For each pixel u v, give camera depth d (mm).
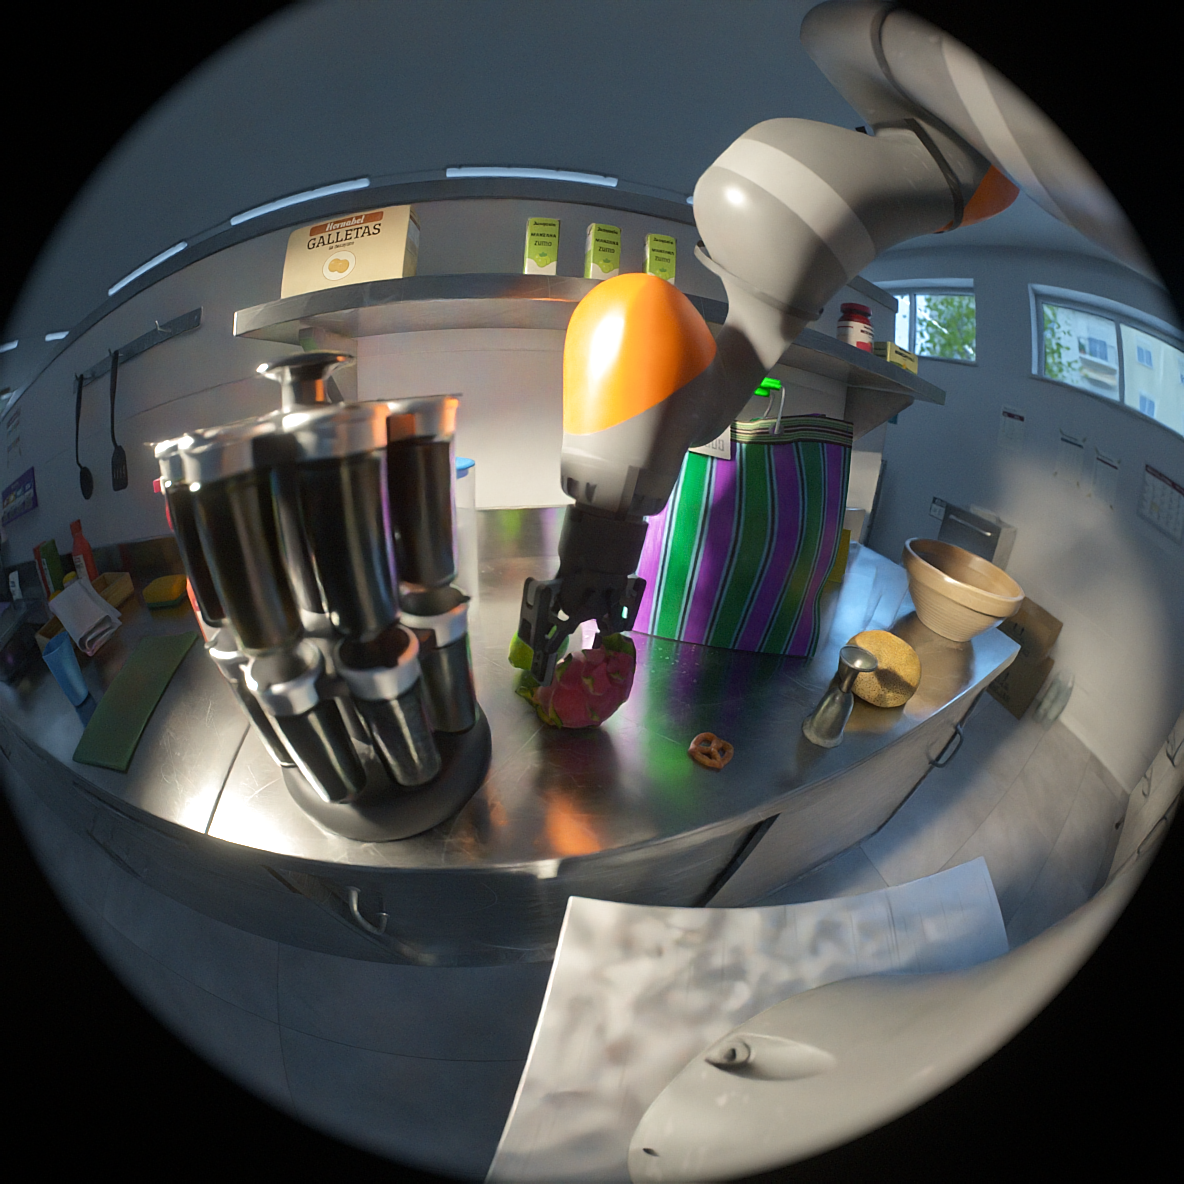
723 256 219
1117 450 649
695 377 276
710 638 514
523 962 534
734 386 325
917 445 2324
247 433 127
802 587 455
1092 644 906
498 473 714
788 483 420
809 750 348
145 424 431
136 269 899
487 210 502
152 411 429
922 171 99
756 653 511
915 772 613
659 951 166
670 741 371
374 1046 278
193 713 286
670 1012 122
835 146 114
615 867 400
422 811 256
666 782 323
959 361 1748
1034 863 455
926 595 531
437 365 607
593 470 301
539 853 252
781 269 192
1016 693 1245
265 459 138
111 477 422
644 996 135
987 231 947
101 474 402
